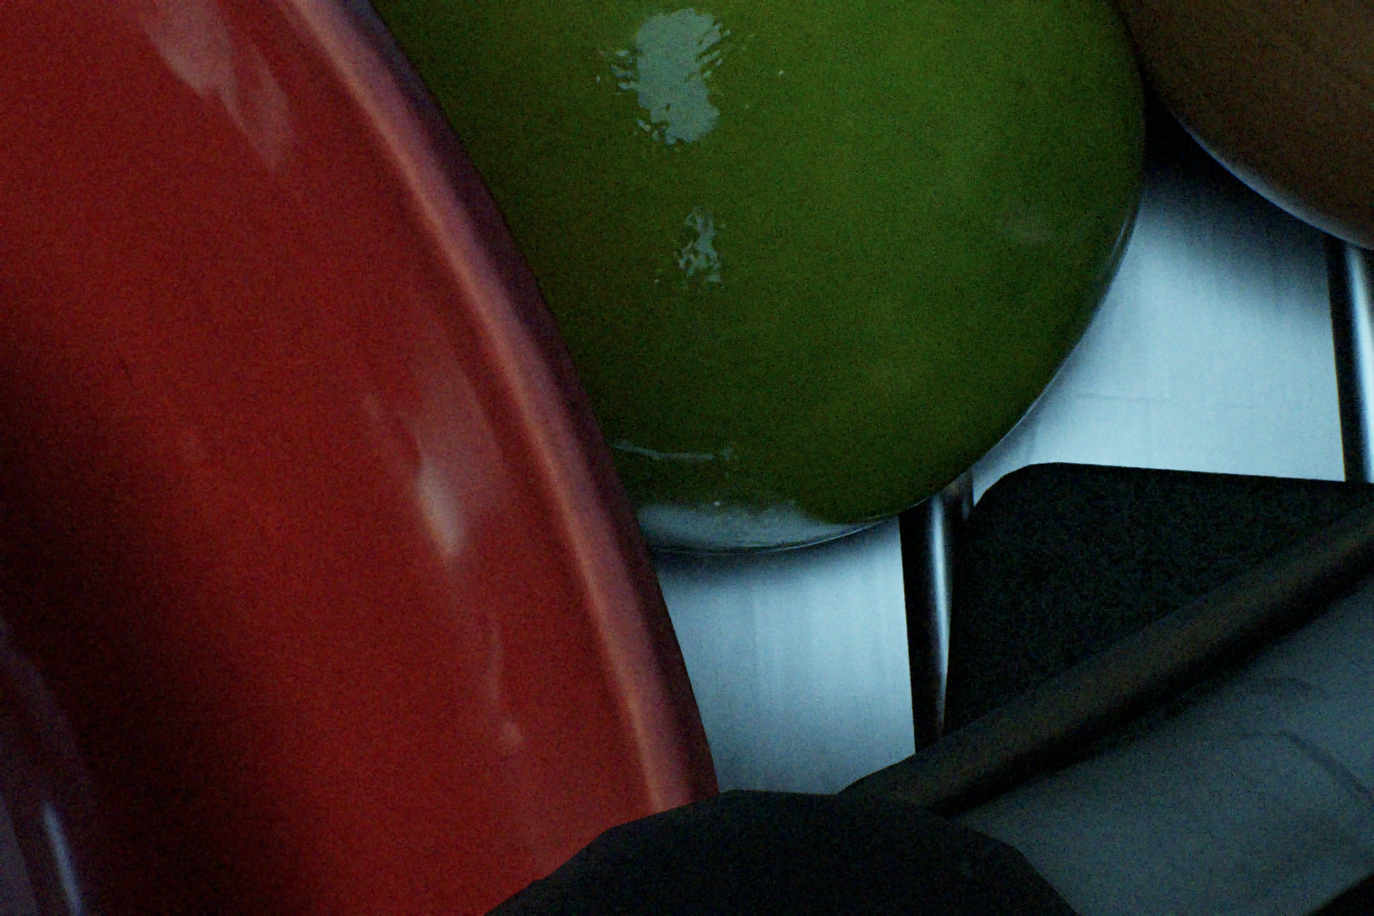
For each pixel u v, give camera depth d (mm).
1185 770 81
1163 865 78
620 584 186
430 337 207
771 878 73
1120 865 78
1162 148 341
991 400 289
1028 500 305
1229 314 339
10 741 333
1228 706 83
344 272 223
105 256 278
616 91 268
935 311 277
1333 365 338
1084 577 304
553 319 189
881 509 296
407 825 272
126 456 303
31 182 280
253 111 220
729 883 73
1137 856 78
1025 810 80
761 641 339
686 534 294
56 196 278
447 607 240
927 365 280
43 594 326
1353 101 279
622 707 187
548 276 273
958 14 274
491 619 227
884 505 295
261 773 306
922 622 336
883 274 274
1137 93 295
